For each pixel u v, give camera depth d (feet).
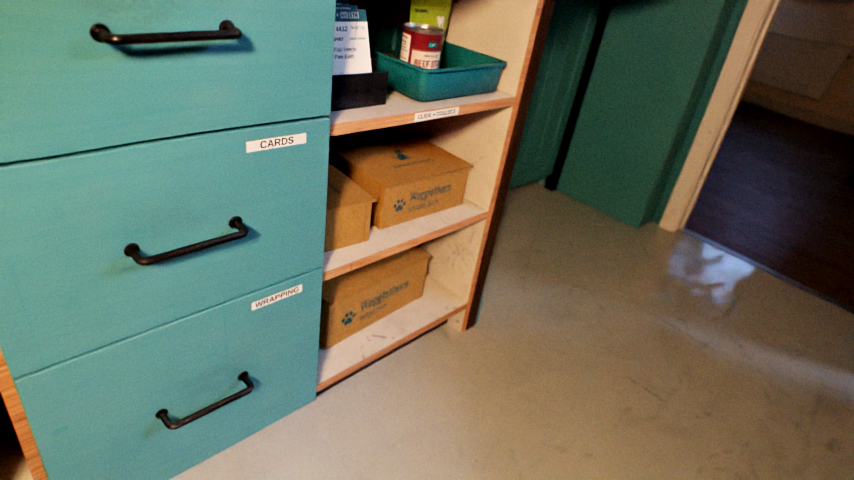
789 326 5.283
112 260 1.916
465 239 4.093
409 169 3.441
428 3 3.303
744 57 5.655
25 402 1.917
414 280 4.055
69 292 1.848
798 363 4.765
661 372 4.395
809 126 14.015
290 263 2.569
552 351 4.417
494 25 3.380
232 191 2.153
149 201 1.919
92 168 1.719
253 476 3.053
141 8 1.604
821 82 13.762
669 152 6.224
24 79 1.476
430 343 4.269
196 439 2.661
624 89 6.359
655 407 4.031
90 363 2.034
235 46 1.885
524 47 3.265
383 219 3.334
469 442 3.499
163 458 2.552
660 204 6.848
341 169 3.512
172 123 1.849
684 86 5.856
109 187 1.789
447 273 4.357
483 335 4.456
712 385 4.341
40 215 1.664
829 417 4.202
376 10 4.055
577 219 6.706
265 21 1.921
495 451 3.468
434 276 4.491
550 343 4.503
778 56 14.295
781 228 7.481
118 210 1.849
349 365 3.492
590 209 7.033
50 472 2.132
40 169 1.605
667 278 5.756
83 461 2.218
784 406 4.233
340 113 2.592
